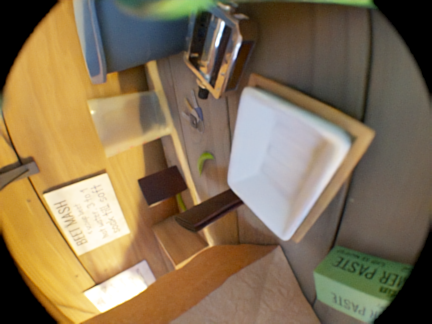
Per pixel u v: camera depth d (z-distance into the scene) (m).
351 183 0.152
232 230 0.362
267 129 0.172
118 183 0.505
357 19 0.106
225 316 0.203
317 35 0.132
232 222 0.350
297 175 0.164
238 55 0.175
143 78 0.463
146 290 0.350
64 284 0.485
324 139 0.134
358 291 0.125
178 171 0.494
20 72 0.312
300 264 0.236
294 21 0.141
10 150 0.341
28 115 0.347
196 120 0.315
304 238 0.216
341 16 0.113
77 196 0.448
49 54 0.336
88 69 0.368
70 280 0.494
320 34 0.130
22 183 0.372
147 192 0.443
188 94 0.319
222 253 0.351
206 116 0.297
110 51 0.199
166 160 0.566
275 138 0.172
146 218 0.585
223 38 0.188
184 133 0.388
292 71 0.160
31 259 0.416
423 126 0.097
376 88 0.114
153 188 0.451
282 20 0.148
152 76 0.424
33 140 0.366
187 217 0.220
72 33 0.348
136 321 0.228
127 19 0.195
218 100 0.259
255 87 0.154
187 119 0.339
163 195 0.454
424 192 0.106
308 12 0.130
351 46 0.117
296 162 0.162
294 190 0.173
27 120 0.348
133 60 0.232
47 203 0.415
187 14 0.241
